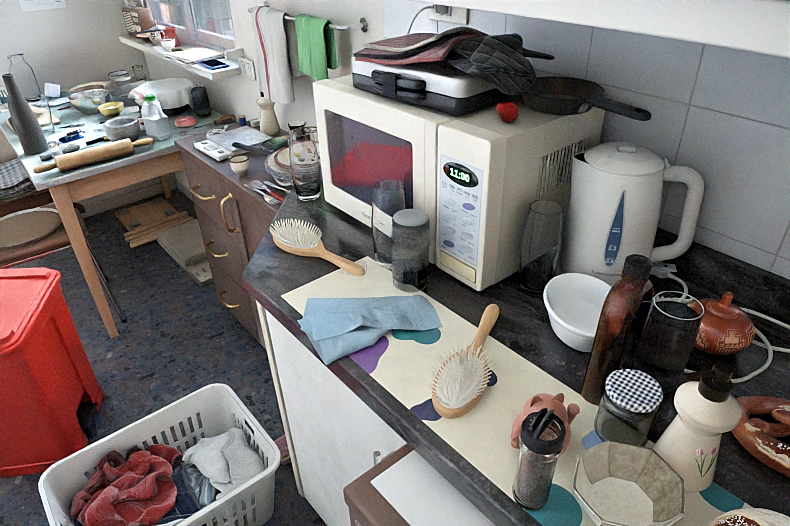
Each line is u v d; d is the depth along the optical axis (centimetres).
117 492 143.4
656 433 69.2
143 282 261.5
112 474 147.1
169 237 281.5
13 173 256.4
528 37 106.5
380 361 82.1
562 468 65.4
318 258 107.0
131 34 283.9
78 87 279.3
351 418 93.5
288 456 170.2
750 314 88.5
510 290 96.3
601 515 58.2
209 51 230.6
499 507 61.6
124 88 269.9
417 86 90.0
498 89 86.1
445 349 83.9
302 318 91.4
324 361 83.6
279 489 165.0
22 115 194.9
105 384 204.2
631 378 65.9
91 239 298.6
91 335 228.9
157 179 341.2
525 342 84.8
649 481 60.6
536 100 88.2
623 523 57.4
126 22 282.1
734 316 77.3
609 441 62.0
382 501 68.4
